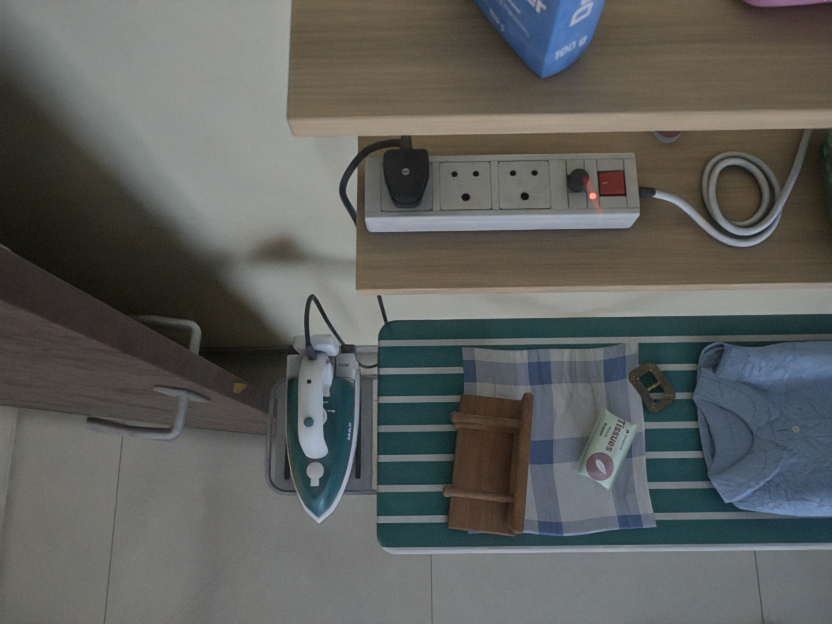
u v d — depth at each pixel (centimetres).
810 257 62.7
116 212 95.2
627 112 33.3
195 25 57.0
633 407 107.2
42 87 65.5
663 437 106.1
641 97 33.5
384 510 103.9
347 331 169.4
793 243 63.1
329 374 102.9
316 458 100.9
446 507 103.9
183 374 74.6
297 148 77.8
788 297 143.1
